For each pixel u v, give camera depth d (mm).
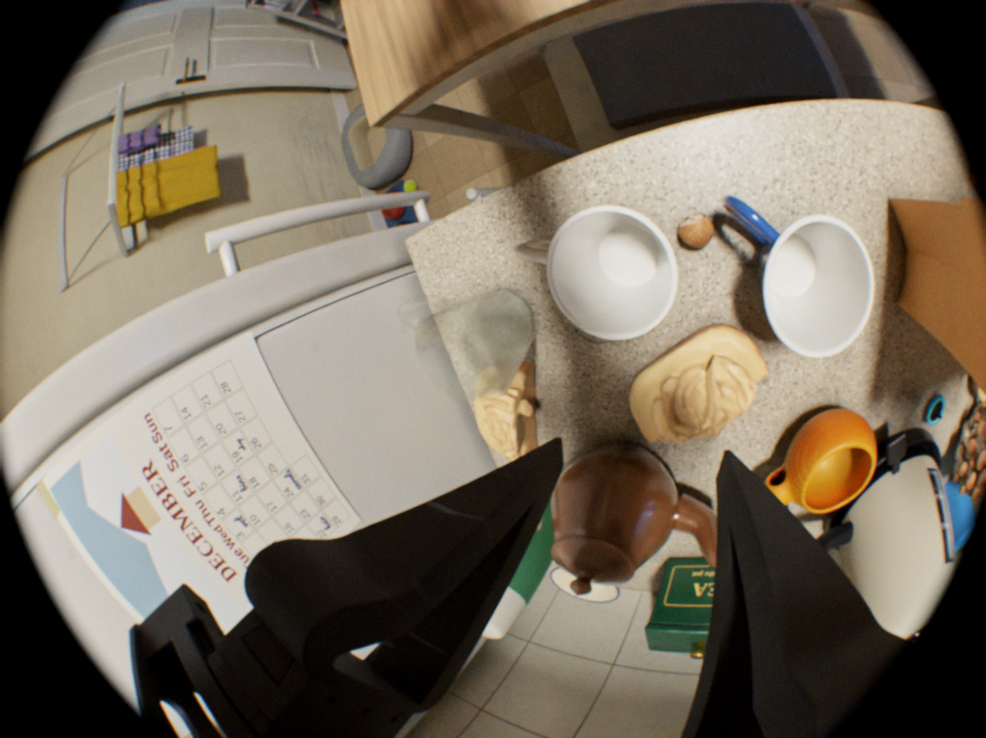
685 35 456
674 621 246
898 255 97
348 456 288
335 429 282
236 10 578
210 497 171
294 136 1158
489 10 167
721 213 187
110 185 309
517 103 1004
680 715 166
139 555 96
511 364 327
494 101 1041
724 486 58
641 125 730
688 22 427
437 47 204
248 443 210
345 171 1411
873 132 72
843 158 105
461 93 1083
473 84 1041
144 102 403
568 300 210
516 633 409
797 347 131
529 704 268
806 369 185
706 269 211
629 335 189
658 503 234
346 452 287
